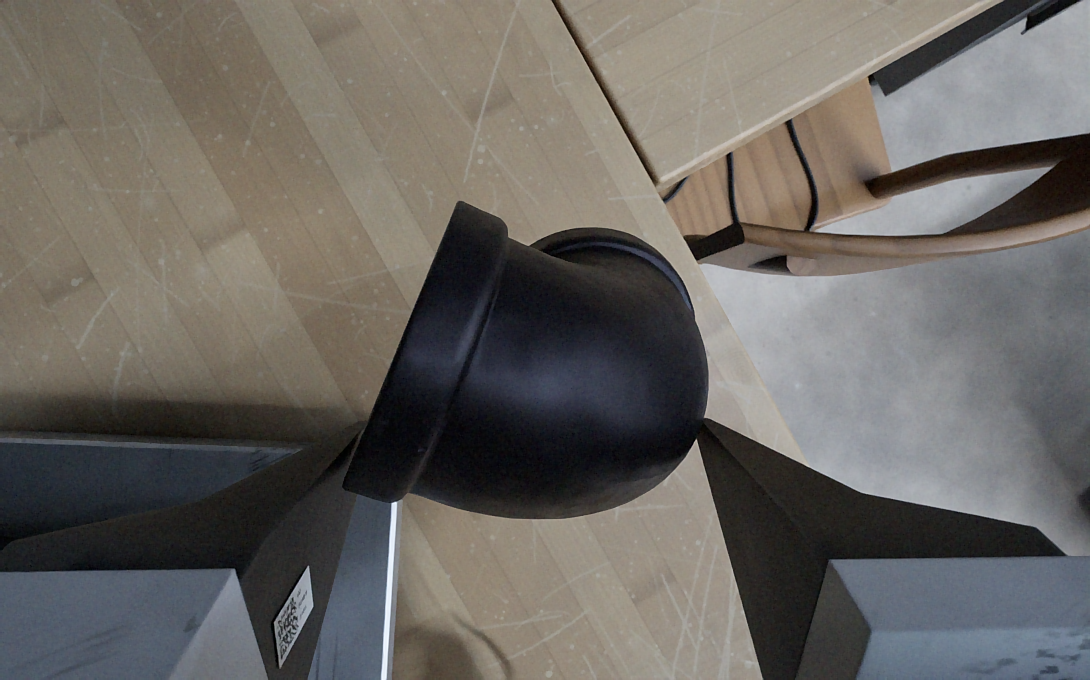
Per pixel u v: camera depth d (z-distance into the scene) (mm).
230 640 76
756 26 258
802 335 1246
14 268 231
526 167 248
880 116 1269
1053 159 544
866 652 70
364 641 223
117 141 235
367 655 223
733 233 411
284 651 91
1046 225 382
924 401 1266
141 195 235
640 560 249
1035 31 1303
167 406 235
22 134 232
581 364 98
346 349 241
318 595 106
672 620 250
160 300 235
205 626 70
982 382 1278
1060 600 73
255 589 82
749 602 108
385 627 224
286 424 238
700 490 252
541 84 249
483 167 247
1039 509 1284
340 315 241
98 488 216
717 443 126
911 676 72
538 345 96
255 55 240
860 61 262
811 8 260
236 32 239
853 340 1255
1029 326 1290
